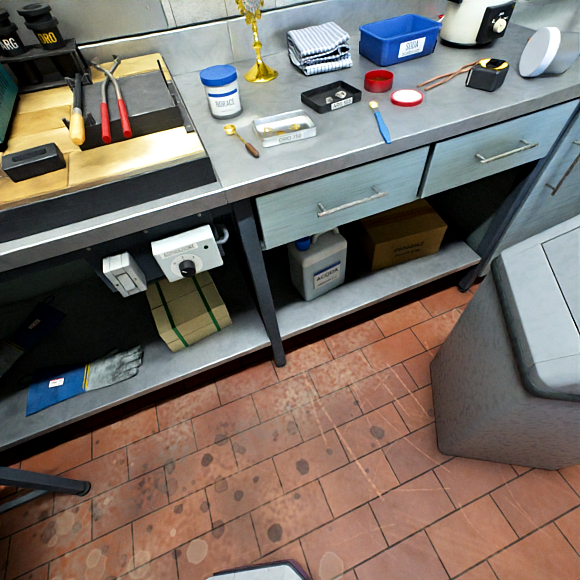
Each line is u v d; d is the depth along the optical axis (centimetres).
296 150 67.2
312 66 88.1
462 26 90.0
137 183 56.5
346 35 85.6
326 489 106.4
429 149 79.0
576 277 61.2
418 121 71.2
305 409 122.4
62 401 105.2
